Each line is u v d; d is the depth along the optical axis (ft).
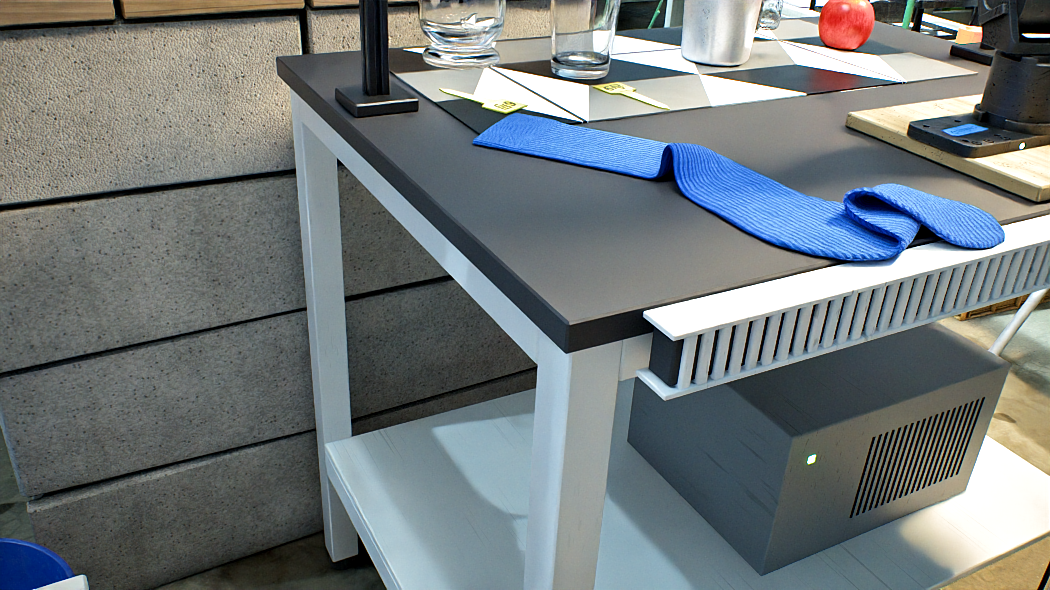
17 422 3.473
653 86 3.041
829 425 3.060
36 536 3.670
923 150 2.530
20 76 2.946
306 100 2.935
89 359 3.496
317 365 3.684
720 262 1.890
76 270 3.310
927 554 3.430
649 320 1.700
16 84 2.951
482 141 2.452
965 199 2.274
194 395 3.777
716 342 1.722
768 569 3.288
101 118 3.129
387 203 2.512
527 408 4.142
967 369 3.413
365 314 4.000
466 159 2.362
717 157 2.343
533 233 1.975
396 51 3.300
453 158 2.365
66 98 3.045
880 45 3.763
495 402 4.172
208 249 3.524
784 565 3.330
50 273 3.269
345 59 3.196
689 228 2.037
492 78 3.037
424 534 3.403
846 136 2.682
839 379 3.311
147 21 3.060
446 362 4.355
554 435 1.853
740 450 3.253
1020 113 2.512
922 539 3.500
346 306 3.932
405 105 2.673
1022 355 6.245
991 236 2.062
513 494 3.623
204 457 3.944
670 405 3.599
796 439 2.998
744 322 1.714
